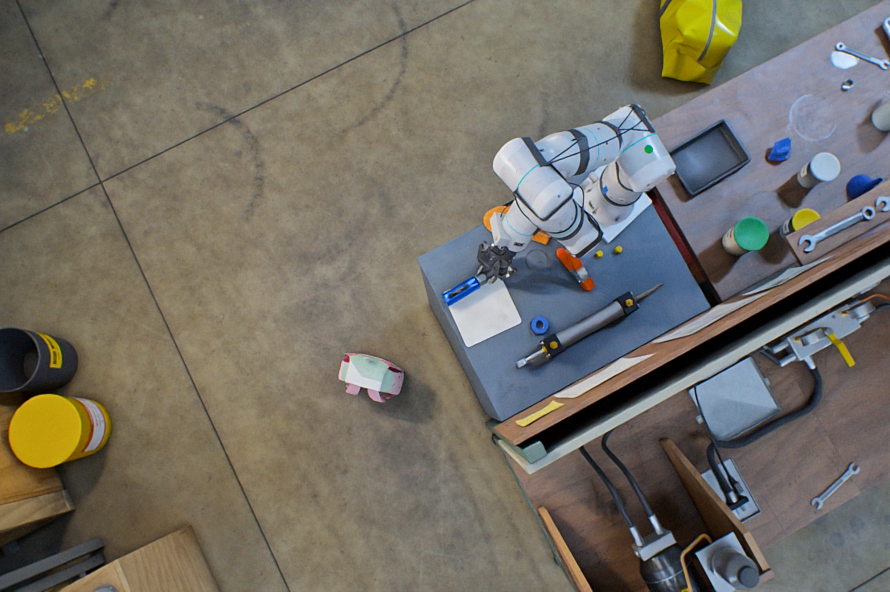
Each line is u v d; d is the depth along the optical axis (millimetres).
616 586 1974
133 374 2884
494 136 3052
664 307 2061
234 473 2833
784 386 2062
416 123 3056
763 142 2118
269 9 3125
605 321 2004
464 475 2842
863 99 2142
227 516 2807
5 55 3077
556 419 1338
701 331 1469
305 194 3004
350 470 2839
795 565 2807
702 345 1739
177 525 2799
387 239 2980
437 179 3021
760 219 2083
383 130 3050
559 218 1551
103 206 2985
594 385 1512
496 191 3016
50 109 3044
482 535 2809
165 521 2801
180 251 2961
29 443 2572
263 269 2954
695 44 2828
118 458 2834
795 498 2016
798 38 3137
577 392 1564
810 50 2163
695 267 2775
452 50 3108
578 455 2025
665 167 1665
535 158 1459
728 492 1855
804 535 2825
